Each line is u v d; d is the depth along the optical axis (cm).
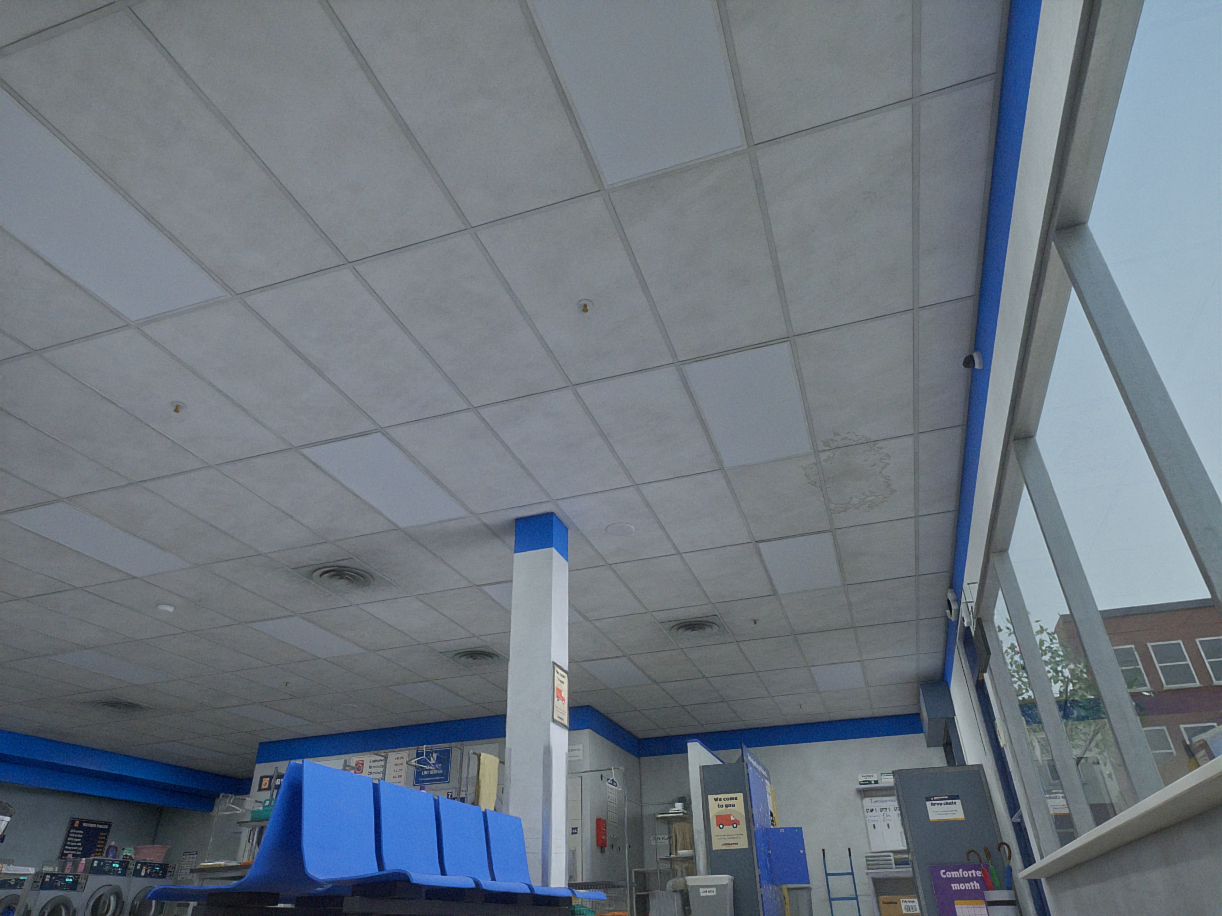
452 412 460.1
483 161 312.4
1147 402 232.2
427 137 302.6
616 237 347.8
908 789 762.2
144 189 320.9
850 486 549.6
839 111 297.5
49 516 557.2
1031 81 257.9
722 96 290.1
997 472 422.9
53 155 306.2
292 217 334.4
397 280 367.4
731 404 459.3
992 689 595.9
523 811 474.6
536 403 454.7
